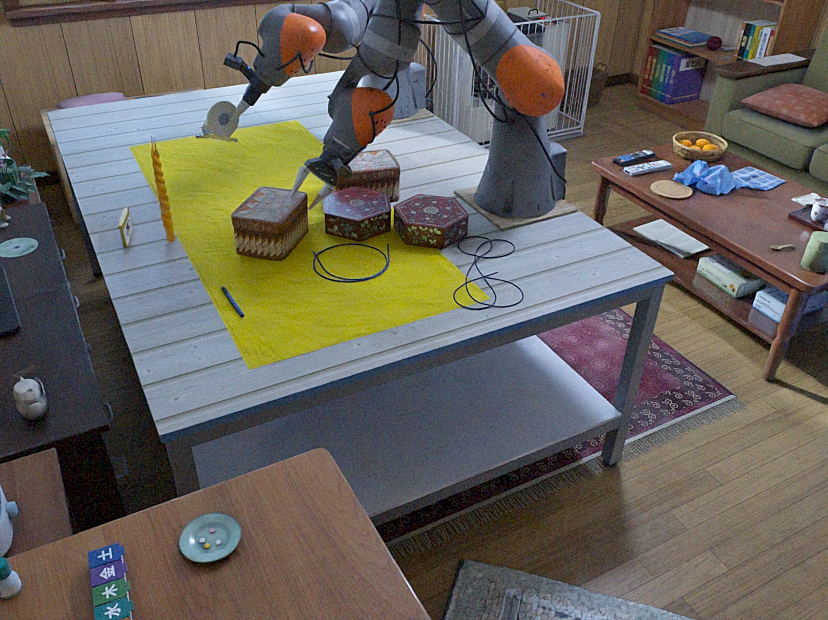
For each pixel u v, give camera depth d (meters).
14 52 3.474
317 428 2.082
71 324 2.043
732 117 3.689
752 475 2.280
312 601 1.077
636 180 2.986
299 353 1.596
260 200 1.944
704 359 2.749
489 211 2.129
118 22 3.618
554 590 1.926
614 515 2.142
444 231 1.939
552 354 2.379
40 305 2.115
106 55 3.669
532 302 1.776
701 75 4.770
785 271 2.429
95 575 1.074
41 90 3.611
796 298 2.443
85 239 3.023
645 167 3.045
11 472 1.544
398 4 1.774
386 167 2.131
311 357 1.587
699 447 2.374
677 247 3.120
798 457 2.346
